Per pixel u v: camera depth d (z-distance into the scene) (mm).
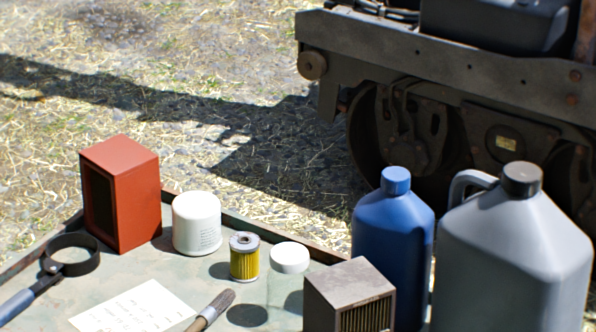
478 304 1662
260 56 4287
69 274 1947
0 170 3719
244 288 1929
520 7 3045
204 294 1917
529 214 1592
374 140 3587
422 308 1817
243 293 1919
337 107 3502
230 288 1895
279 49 4322
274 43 4357
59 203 3578
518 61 3074
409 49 3231
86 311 1883
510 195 1601
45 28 4459
